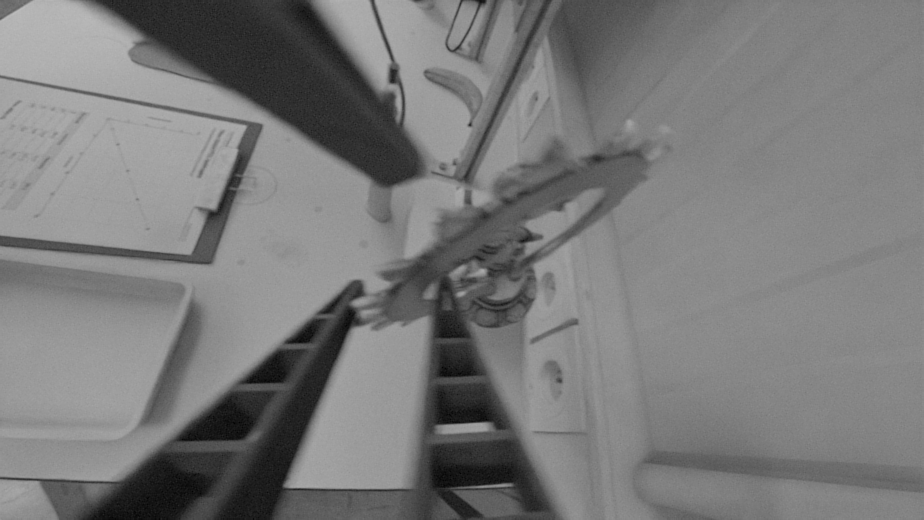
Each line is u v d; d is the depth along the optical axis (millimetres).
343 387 325
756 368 169
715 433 182
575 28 488
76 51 365
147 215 317
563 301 281
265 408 69
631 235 289
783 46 182
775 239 172
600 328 250
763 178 183
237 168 380
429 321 392
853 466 123
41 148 303
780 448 150
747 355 175
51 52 352
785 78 178
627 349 251
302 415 69
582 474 216
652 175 276
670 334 229
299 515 927
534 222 381
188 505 56
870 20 142
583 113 392
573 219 297
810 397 143
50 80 338
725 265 198
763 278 174
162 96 385
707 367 196
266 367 75
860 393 126
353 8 618
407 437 327
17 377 229
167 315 289
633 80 324
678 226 240
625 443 214
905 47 129
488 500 464
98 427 230
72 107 332
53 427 215
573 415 235
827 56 159
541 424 274
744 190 194
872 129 137
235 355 300
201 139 376
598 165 80
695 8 256
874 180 134
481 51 668
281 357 81
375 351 353
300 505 939
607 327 253
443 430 343
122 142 338
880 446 117
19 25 351
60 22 373
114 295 279
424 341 379
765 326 169
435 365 75
